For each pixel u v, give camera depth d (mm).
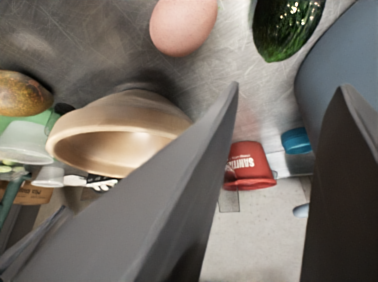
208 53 244
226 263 604
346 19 192
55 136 205
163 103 255
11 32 211
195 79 291
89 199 1163
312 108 237
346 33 190
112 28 209
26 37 217
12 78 234
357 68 174
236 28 212
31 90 252
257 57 252
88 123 190
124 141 412
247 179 463
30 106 255
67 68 263
